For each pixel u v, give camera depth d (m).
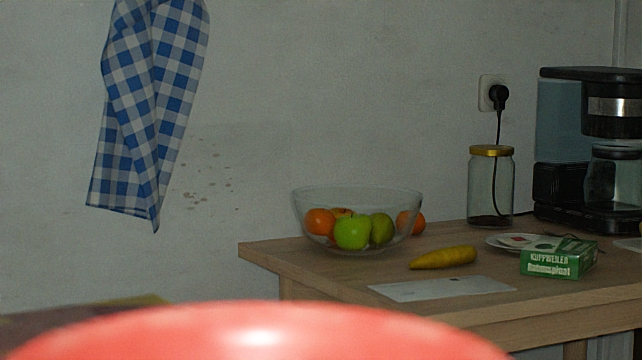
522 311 1.804
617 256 2.135
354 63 2.308
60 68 1.994
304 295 2.113
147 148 1.991
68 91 2.008
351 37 2.295
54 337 0.575
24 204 1.994
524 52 2.535
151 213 2.010
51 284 2.040
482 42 2.470
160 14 2.048
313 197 2.301
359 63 2.314
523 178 2.584
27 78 1.967
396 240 2.169
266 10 2.188
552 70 2.412
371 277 1.942
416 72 2.390
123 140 2.050
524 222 2.457
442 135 2.448
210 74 2.145
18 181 1.983
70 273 2.056
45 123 1.994
